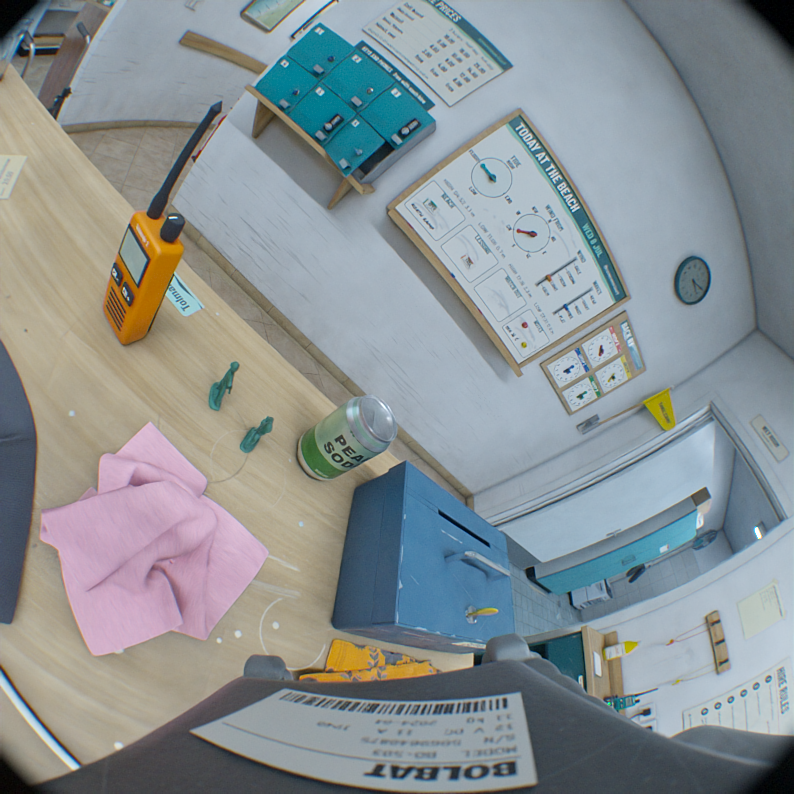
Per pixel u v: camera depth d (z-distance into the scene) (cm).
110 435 20.8
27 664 5.9
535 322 167.4
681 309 144.1
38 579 10.5
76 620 11.2
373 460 48.4
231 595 22.6
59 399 17.6
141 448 22.8
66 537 13.2
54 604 10.6
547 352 179.3
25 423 14.0
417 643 31.2
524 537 242.2
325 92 91.9
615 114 91.7
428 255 142.7
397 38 86.8
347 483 41.8
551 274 149.3
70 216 21.9
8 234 13.9
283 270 169.2
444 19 77.3
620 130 96.3
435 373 198.7
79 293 21.8
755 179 64.2
